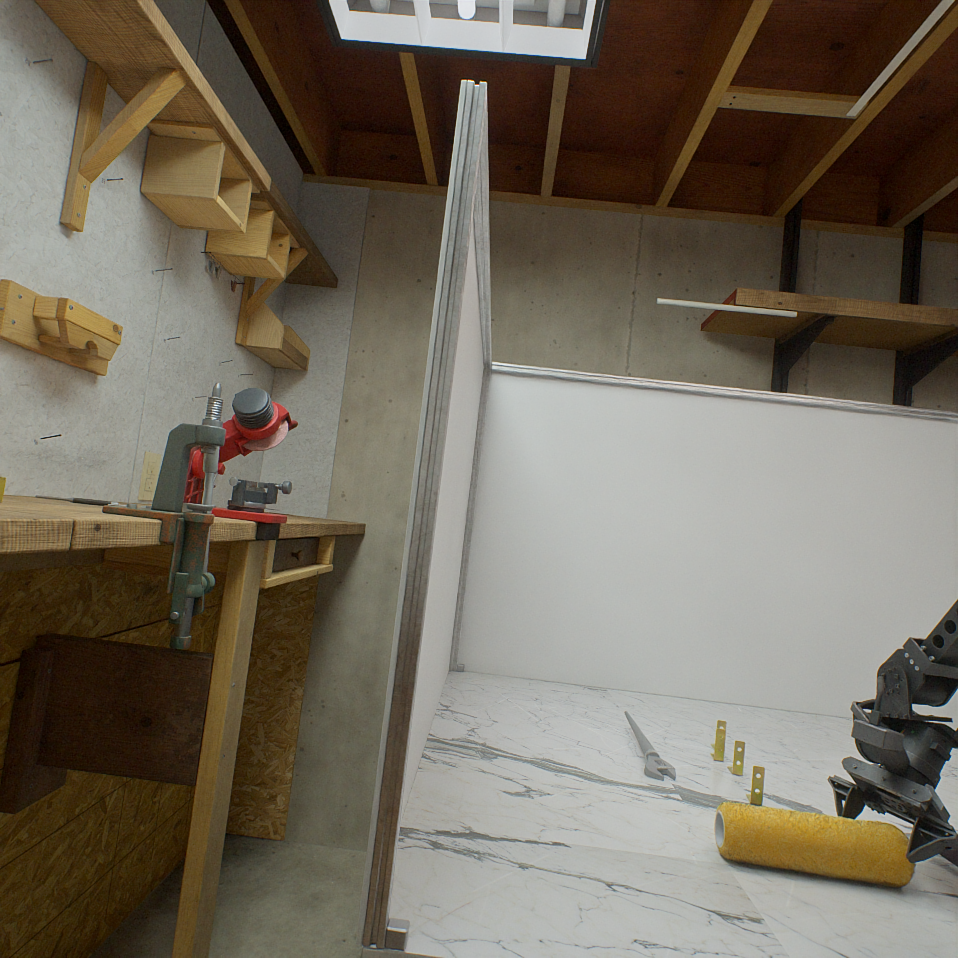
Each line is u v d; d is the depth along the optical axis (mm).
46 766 1271
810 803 1092
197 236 1698
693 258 2324
